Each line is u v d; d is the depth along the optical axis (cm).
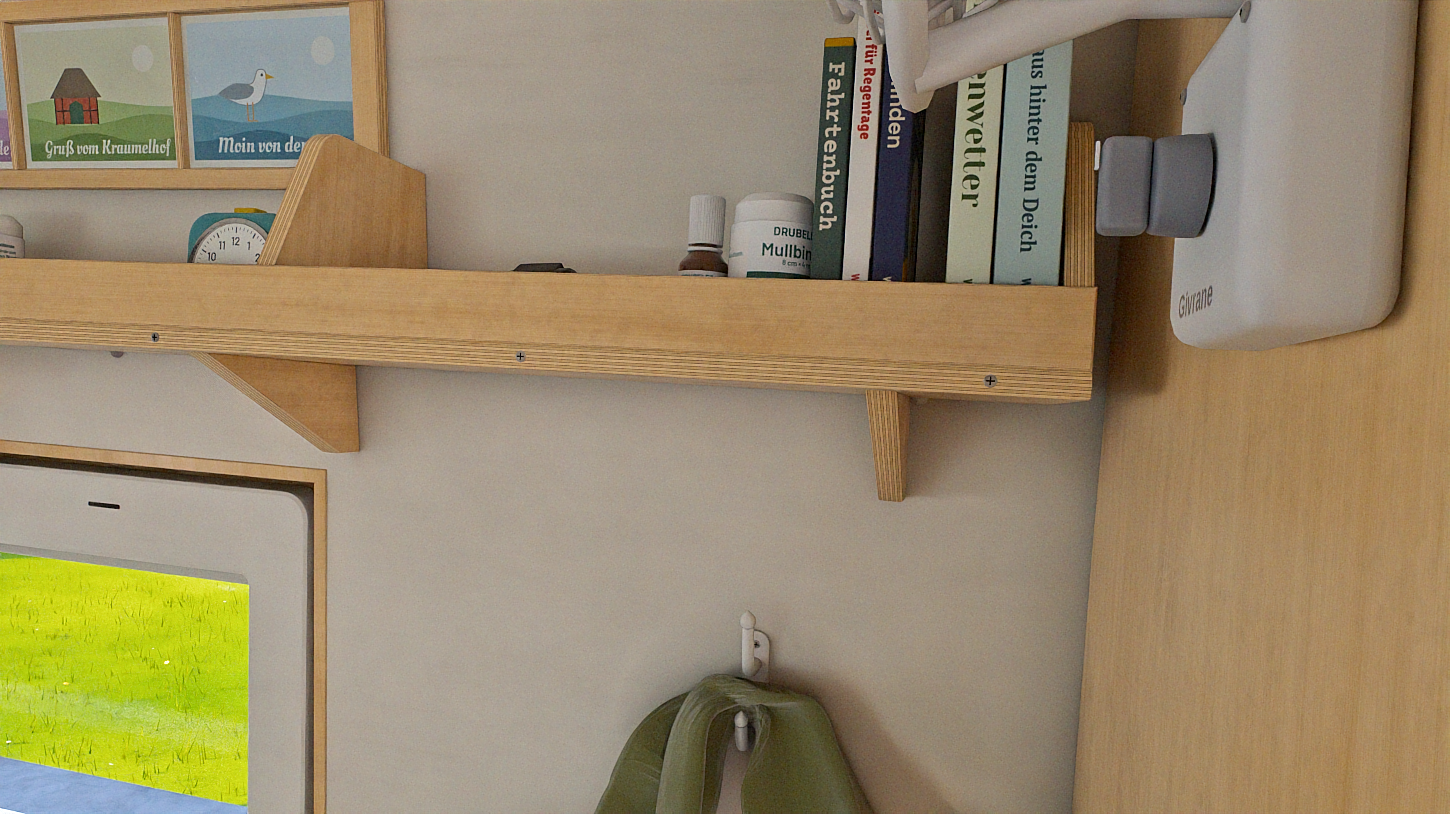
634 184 58.1
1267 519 24.7
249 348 47.7
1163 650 35.2
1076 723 55.1
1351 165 17.6
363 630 67.6
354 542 67.2
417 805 67.5
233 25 63.4
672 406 59.6
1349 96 17.6
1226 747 26.9
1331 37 17.7
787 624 59.2
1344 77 17.7
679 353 41.8
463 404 63.5
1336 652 19.9
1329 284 17.7
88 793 89.8
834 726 58.9
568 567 62.9
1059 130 38.9
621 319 42.5
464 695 65.8
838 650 58.5
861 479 57.0
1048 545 54.7
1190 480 32.8
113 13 65.0
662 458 60.3
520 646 64.3
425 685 66.6
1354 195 17.6
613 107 57.7
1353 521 19.4
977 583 55.9
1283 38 18.0
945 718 57.1
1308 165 17.8
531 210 60.1
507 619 64.4
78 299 50.6
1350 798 18.8
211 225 55.4
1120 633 43.8
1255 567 25.4
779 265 42.4
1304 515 22.1
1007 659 55.8
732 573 59.9
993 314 38.4
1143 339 42.7
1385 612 17.8
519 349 43.8
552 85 58.5
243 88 63.9
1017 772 56.2
